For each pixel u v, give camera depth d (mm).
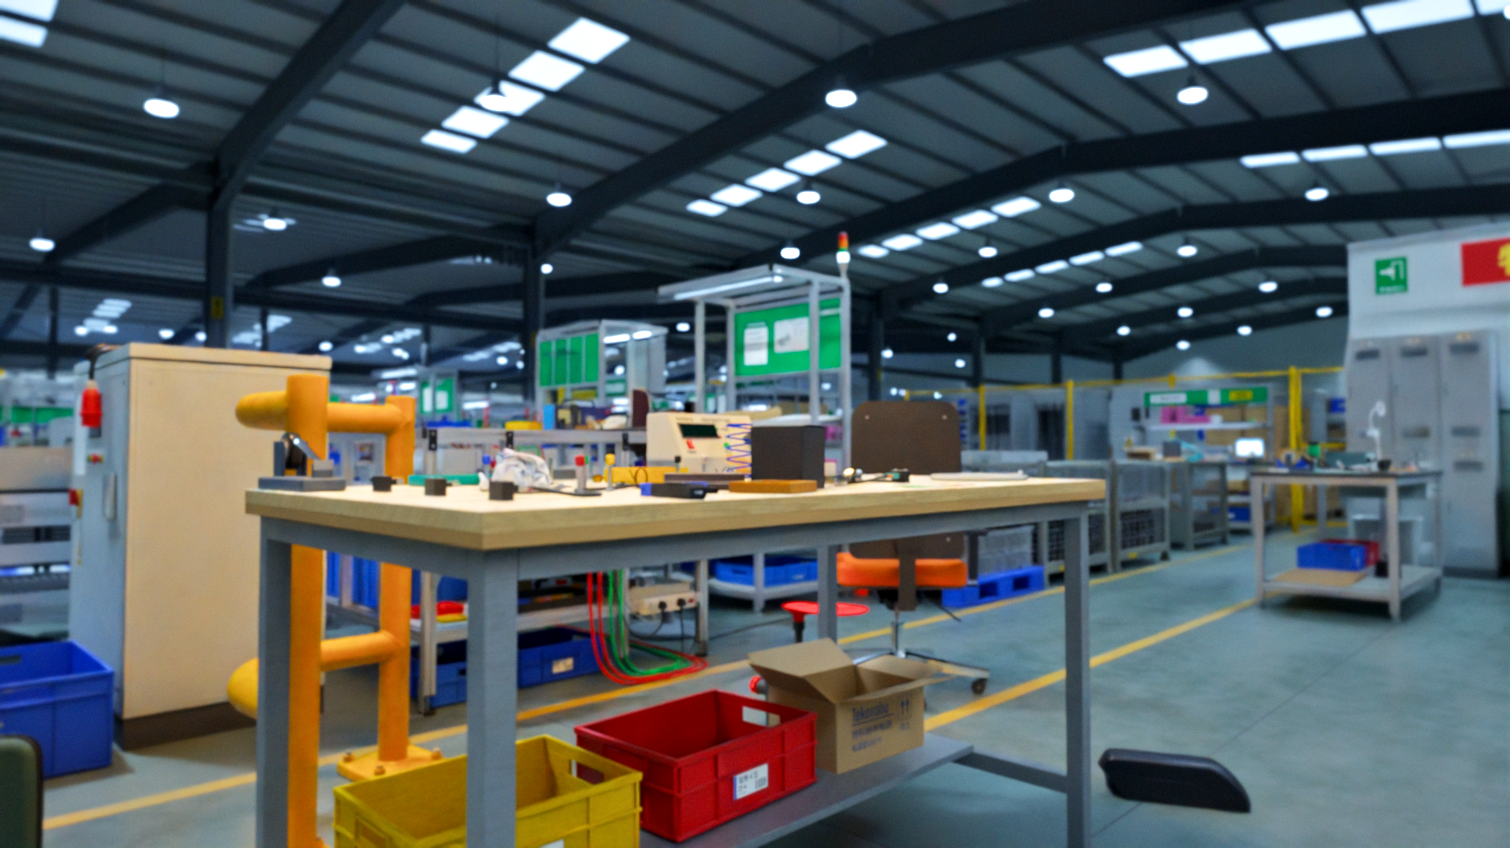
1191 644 4265
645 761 1639
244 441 2982
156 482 2802
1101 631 4583
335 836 1444
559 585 4225
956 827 2183
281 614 1481
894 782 1911
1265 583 5253
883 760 2025
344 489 1410
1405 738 2845
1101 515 6871
